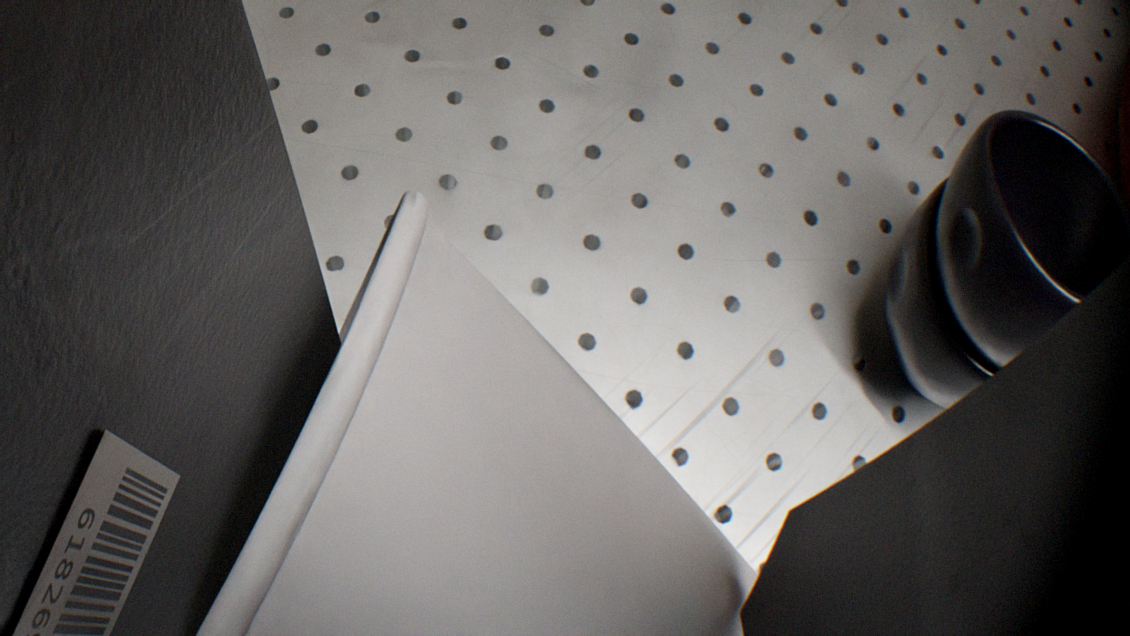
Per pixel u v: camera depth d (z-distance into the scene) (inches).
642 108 11.60
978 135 6.36
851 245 9.60
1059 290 4.98
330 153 12.64
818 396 8.86
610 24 12.42
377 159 12.39
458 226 11.56
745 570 2.62
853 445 8.37
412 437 2.23
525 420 2.43
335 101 13.04
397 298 2.40
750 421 9.06
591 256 10.80
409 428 2.24
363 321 2.30
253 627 1.99
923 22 10.68
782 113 10.86
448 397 2.34
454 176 11.93
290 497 2.02
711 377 9.51
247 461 2.01
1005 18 10.10
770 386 9.17
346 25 13.68
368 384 2.25
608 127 11.62
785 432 8.82
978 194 6.04
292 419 2.29
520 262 11.06
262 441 2.08
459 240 11.45
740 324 9.70
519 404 2.46
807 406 8.86
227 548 2.06
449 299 2.61
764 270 9.91
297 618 2.01
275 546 1.98
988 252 5.82
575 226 11.07
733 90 11.28
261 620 1.99
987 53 9.98
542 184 11.51
